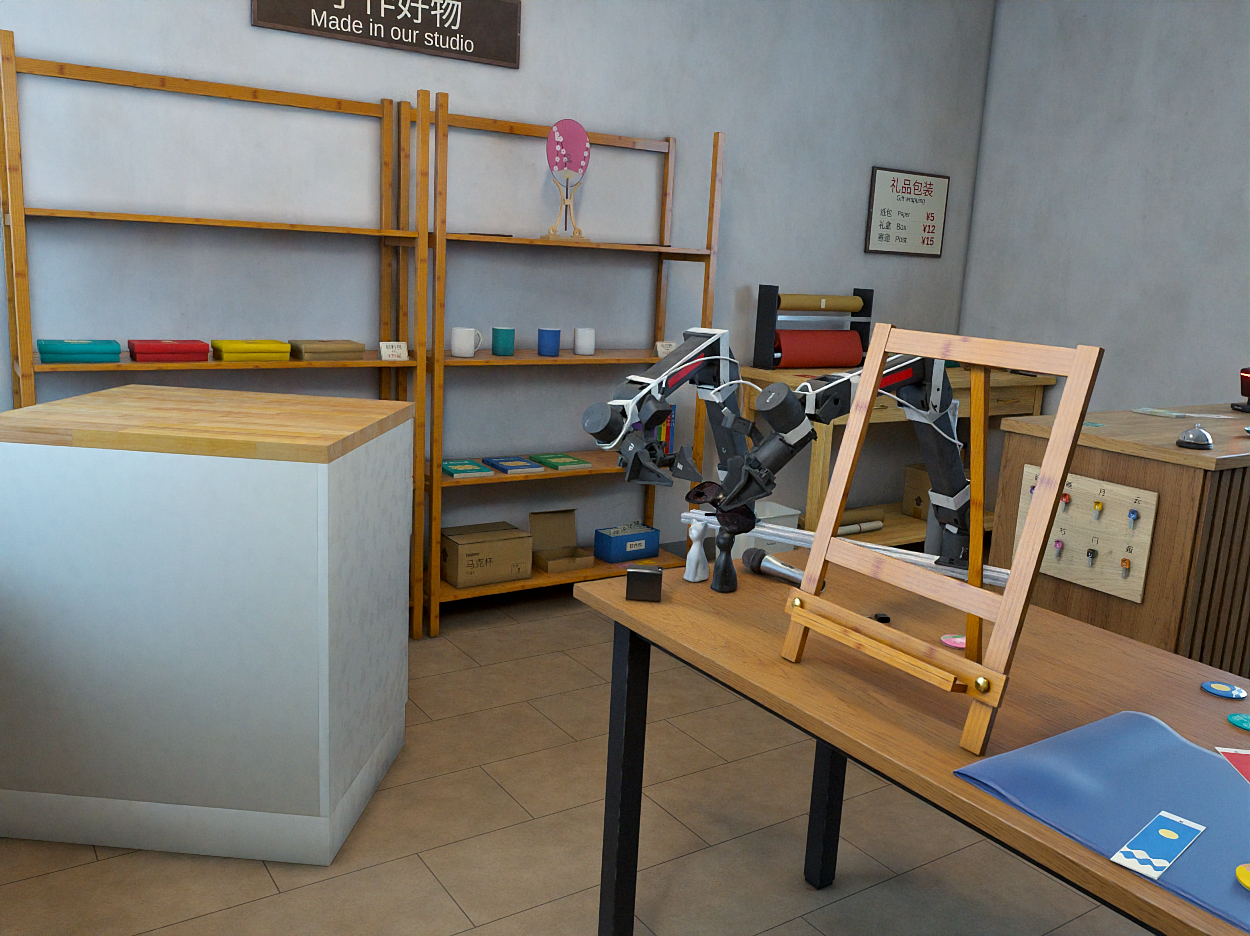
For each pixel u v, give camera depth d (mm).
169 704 2211
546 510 4180
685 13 4092
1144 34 4471
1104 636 1743
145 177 3147
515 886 2225
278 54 3289
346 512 2218
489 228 3805
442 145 3291
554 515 4104
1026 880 2350
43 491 2136
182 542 2137
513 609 3937
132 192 3135
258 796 2239
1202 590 2712
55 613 2188
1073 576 2922
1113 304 4669
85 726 2235
